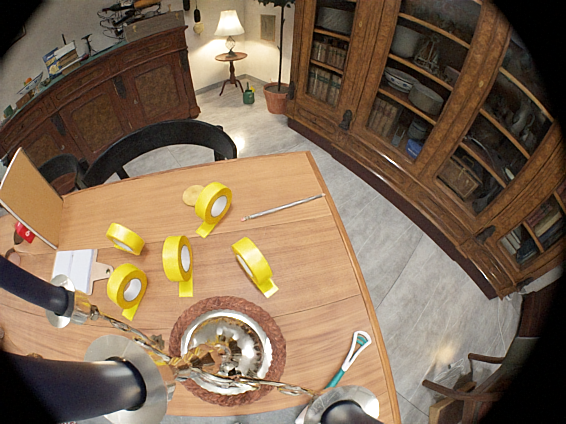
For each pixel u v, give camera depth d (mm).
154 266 338
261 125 1845
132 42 1007
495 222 704
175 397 210
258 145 1676
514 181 531
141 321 278
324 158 1605
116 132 1432
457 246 996
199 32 1568
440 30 513
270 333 276
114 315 276
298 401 218
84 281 294
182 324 273
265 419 199
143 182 452
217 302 294
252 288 325
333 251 364
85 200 418
